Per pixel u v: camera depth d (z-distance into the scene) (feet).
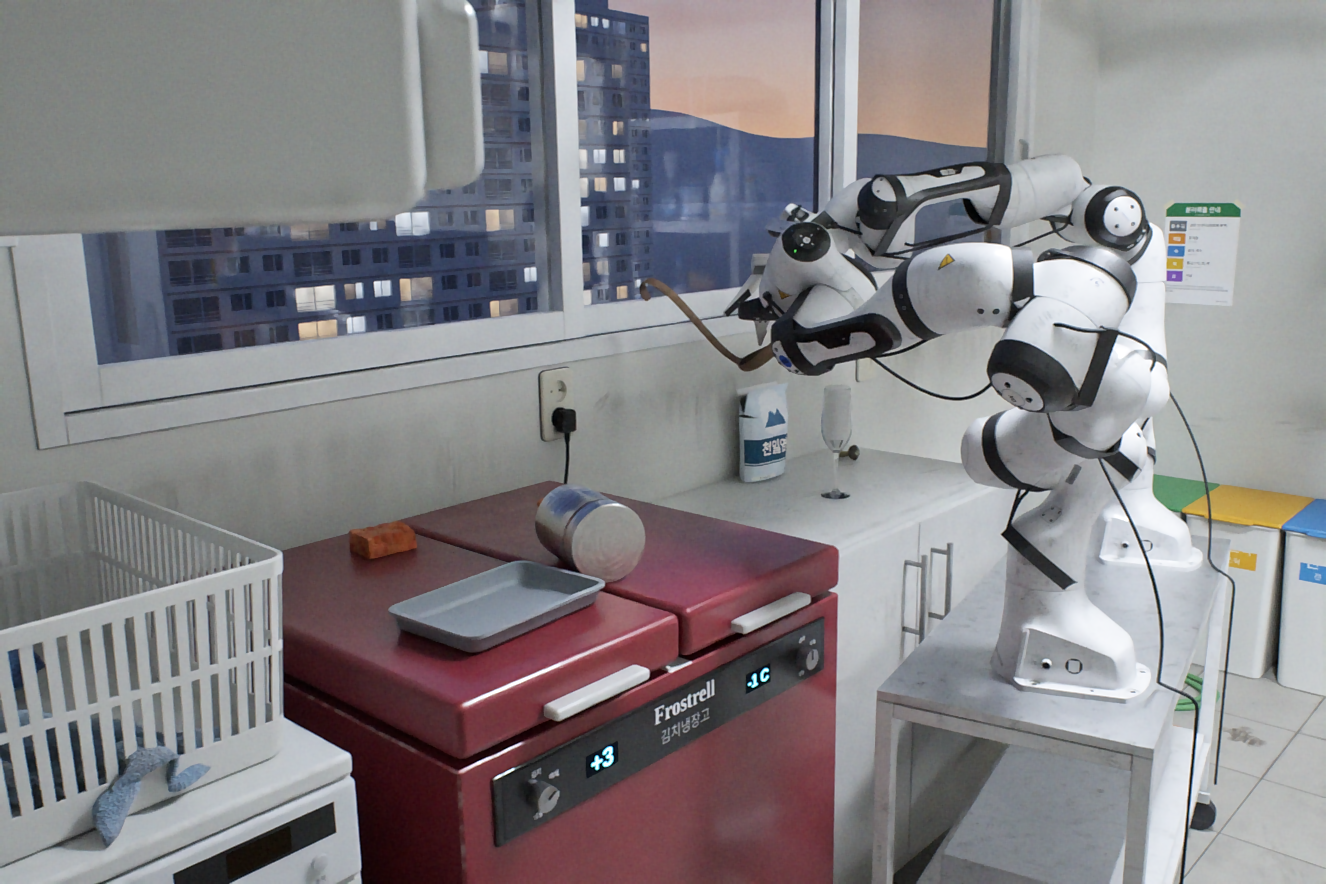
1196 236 11.272
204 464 5.163
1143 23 11.260
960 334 10.225
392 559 5.091
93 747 3.030
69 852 2.984
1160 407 6.847
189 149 0.413
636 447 7.271
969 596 6.683
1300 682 10.204
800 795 5.248
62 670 4.099
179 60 0.406
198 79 0.412
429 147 0.510
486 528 5.533
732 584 4.708
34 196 0.379
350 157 0.461
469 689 3.761
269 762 3.437
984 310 4.514
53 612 4.764
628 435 7.202
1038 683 5.459
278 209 0.447
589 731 4.119
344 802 3.484
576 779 4.091
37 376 4.582
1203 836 7.998
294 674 4.317
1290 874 7.549
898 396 9.575
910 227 6.606
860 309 5.016
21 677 3.772
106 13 0.386
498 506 5.911
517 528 5.525
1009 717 5.177
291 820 3.352
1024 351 4.348
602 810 4.241
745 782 4.906
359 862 3.559
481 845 3.812
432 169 0.513
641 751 4.339
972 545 7.491
